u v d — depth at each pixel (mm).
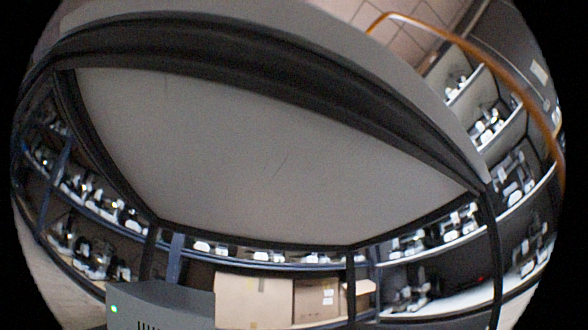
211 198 418
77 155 947
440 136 196
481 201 326
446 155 189
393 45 1630
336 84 126
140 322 128
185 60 107
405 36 1479
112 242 1029
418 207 478
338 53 121
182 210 526
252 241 797
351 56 122
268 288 1029
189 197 424
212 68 115
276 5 91
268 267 1078
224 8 89
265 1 88
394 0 1123
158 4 71
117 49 85
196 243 1016
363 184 341
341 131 225
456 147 231
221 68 116
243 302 905
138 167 312
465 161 246
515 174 535
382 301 1178
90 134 191
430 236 1087
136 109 185
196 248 996
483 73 583
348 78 126
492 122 628
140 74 143
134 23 80
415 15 1191
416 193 385
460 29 984
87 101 147
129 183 389
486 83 631
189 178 339
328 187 351
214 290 880
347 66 150
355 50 117
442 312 502
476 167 243
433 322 533
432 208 504
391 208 465
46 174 428
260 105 195
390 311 958
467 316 316
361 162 279
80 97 131
